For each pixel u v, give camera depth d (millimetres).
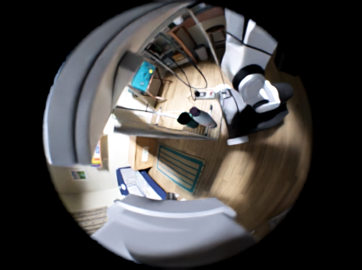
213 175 726
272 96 216
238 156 592
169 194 94
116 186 1150
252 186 430
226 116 543
